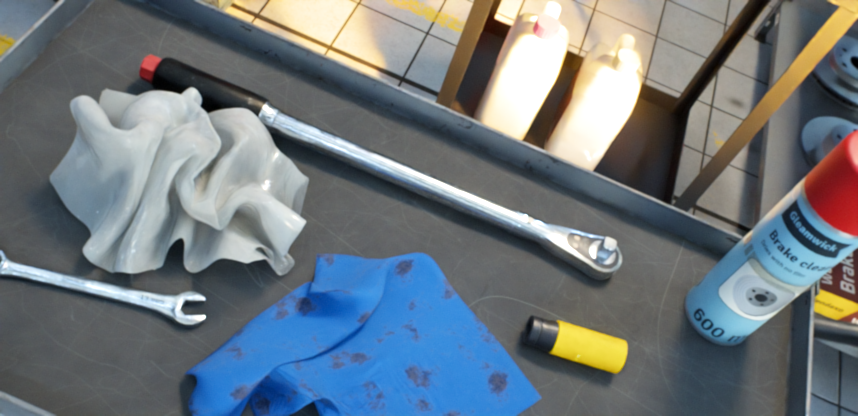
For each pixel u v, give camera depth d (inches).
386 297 27.53
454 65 60.69
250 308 26.18
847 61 88.07
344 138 29.92
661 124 77.63
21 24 73.08
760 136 88.98
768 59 97.39
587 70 65.96
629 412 27.37
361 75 31.76
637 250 31.50
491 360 27.19
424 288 28.03
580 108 65.96
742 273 27.36
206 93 29.18
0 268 24.52
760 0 67.67
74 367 23.77
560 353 27.32
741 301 27.85
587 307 29.40
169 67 29.22
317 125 31.17
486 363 27.08
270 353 24.30
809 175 24.83
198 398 23.38
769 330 30.83
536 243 30.24
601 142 67.86
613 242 29.57
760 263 26.58
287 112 31.18
